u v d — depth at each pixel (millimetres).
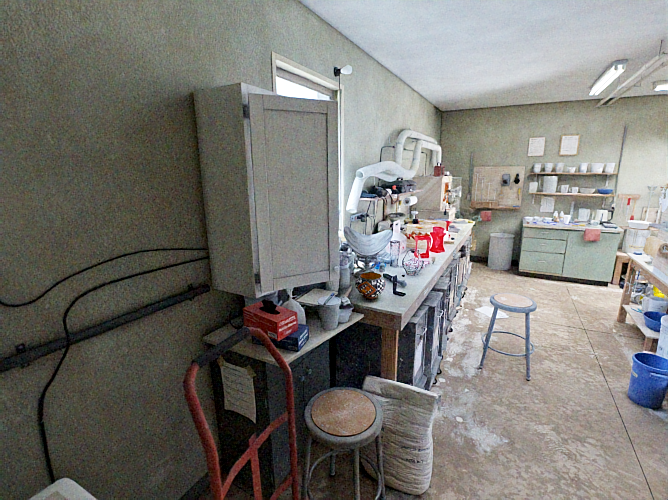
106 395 1202
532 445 1944
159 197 1313
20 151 916
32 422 1002
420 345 2105
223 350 885
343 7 2043
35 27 910
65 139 1010
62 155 1008
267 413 1498
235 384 1563
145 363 1330
